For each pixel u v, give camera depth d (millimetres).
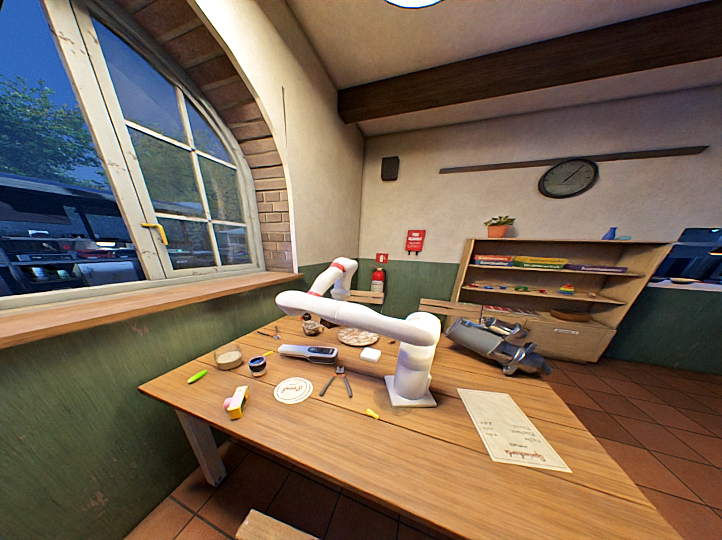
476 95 1169
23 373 416
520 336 643
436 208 1888
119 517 616
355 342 837
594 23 883
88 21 565
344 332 923
